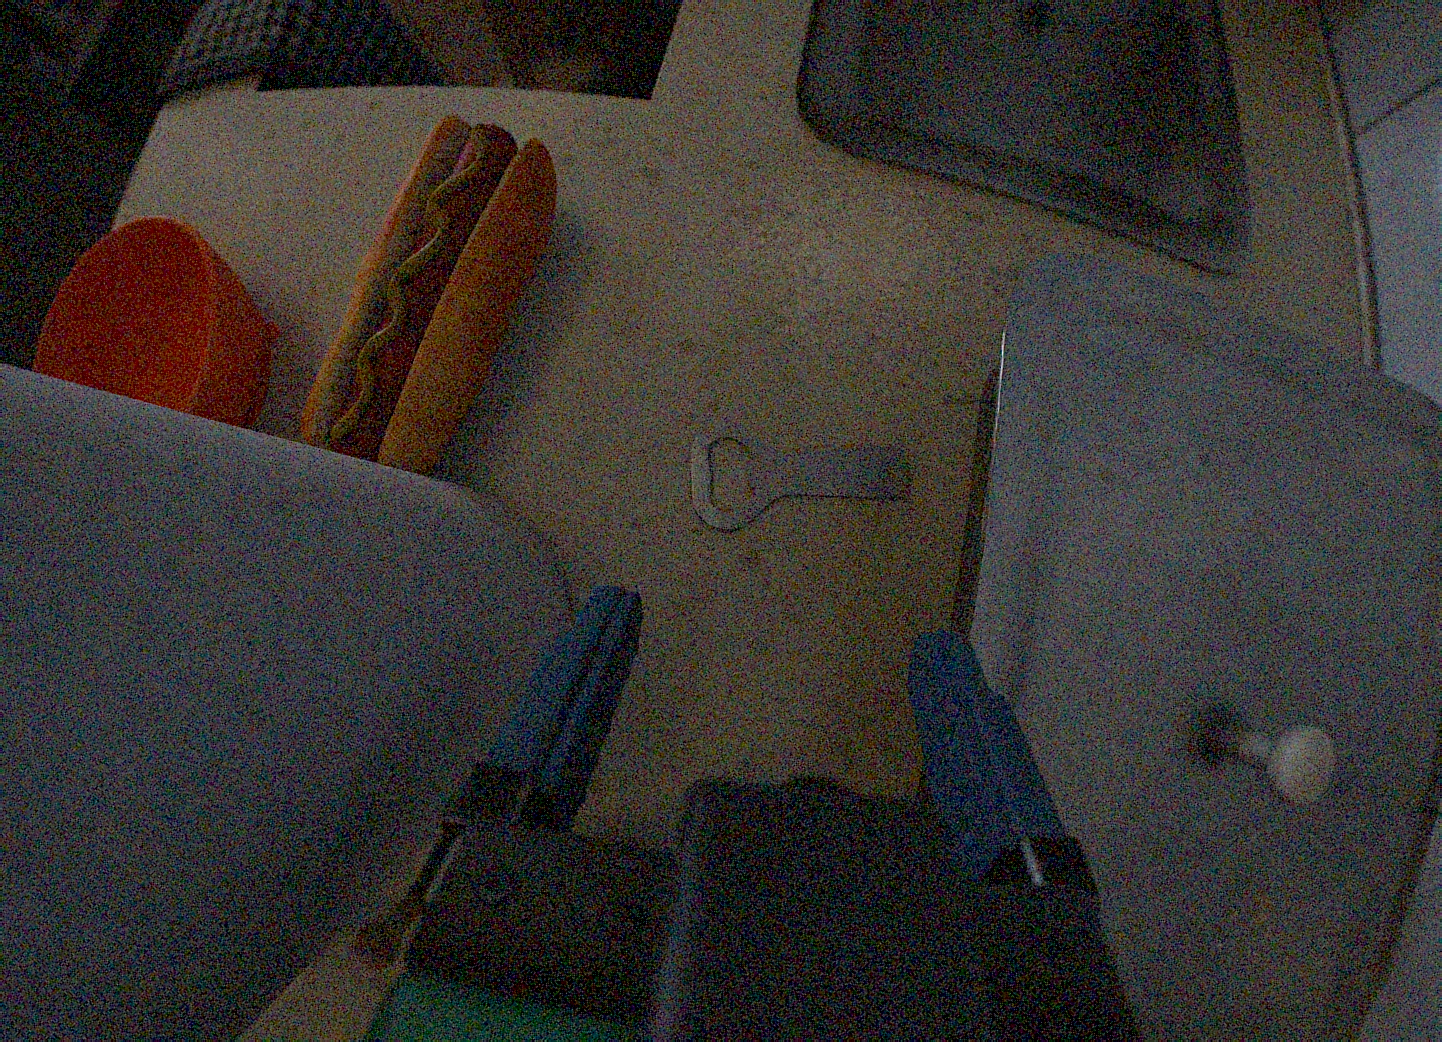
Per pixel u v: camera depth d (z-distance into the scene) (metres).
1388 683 0.163
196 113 0.235
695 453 0.226
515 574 0.173
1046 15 0.239
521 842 0.059
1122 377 0.167
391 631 0.096
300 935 0.064
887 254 0.231
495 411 0.228
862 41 0.236
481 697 0.130
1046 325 0.163
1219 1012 0.157
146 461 0.059
